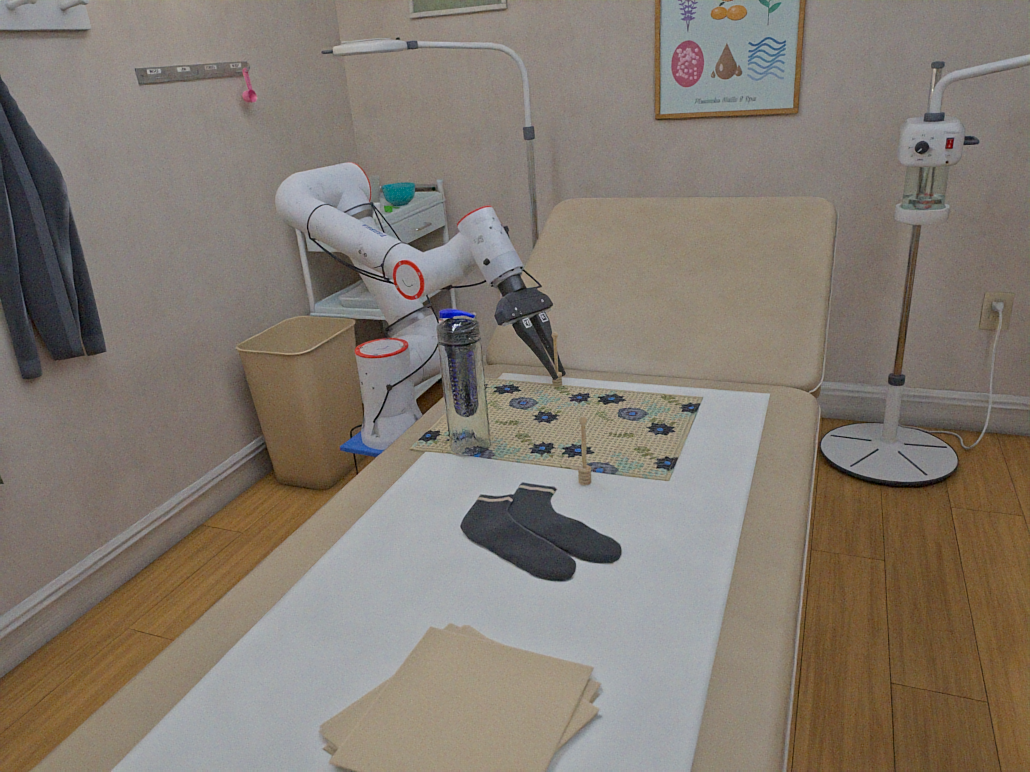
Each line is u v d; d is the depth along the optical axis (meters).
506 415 1.432
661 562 1.001
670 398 1.446
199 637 0.937
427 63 2.860
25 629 1.942
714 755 0.728
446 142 2.954
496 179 2.938
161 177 2.230
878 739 1.541
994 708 1.588
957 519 2.190
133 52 2.108
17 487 1.907
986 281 2.464
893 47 2.311
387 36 2.875
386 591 0.989
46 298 1.853
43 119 1.888
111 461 2.154
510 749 0.738
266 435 2.587
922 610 1.865
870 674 1.695
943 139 1.980
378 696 0.813
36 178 1.801
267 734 0.791
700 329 1.621
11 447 1.884
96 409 2.096
